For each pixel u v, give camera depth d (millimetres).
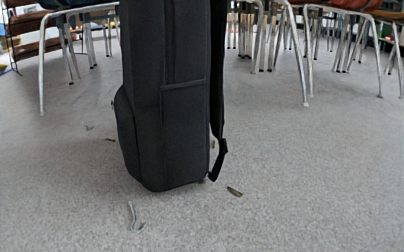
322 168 484
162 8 269
